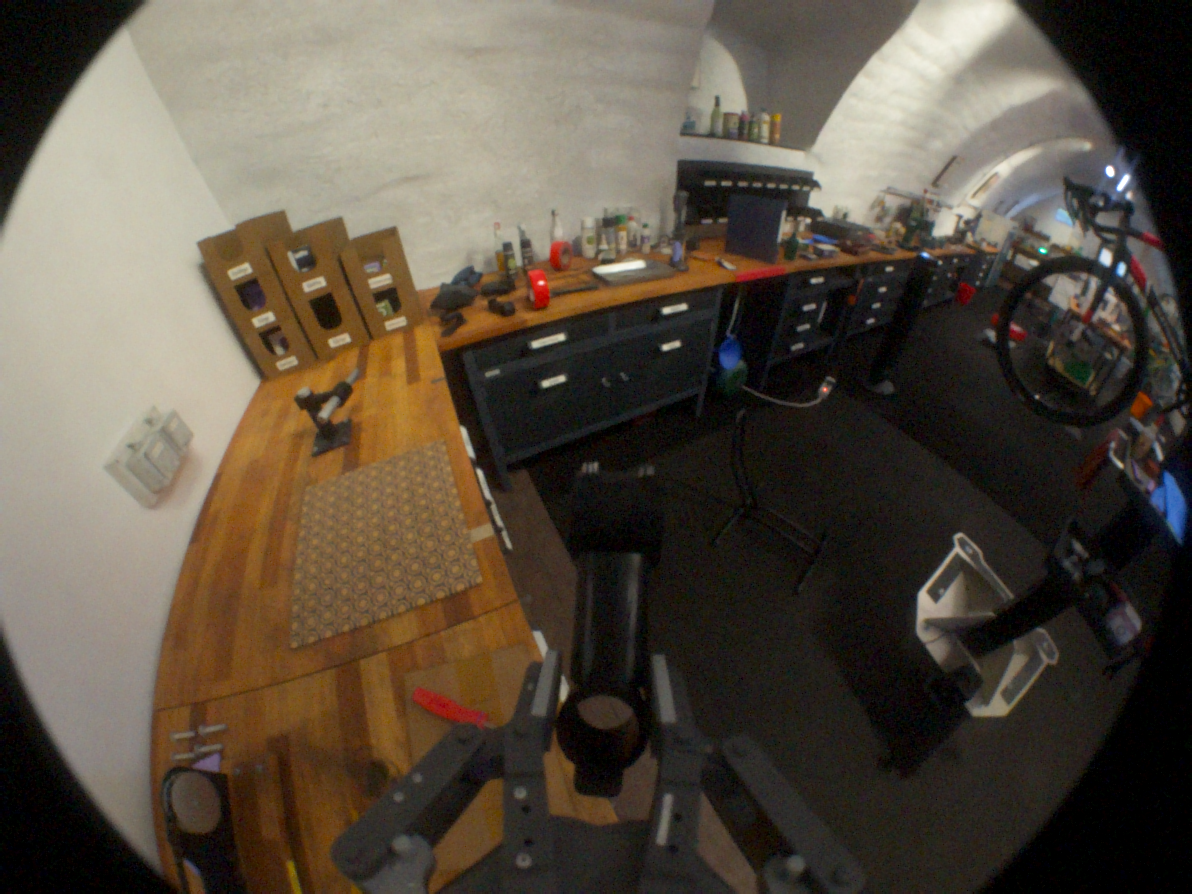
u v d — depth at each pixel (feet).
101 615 0.866
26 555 0.508
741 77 5.718
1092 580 1.259
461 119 3.594
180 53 1.231
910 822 1.628
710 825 2.171
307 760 0.921
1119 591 0.997
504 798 0.219
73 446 0.965
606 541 0.475
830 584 3.843
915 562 3.809
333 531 1.784
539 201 5.107
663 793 0.225
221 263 2.444
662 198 5.918
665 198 5.892
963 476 4.753
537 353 4.221
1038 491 4.115
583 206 5.488
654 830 0.191
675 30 3.242
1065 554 1.532
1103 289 1.566
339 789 0.859
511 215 5.105
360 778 0.906
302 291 3.067
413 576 1.578
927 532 4.106
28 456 0.634
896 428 5.849
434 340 3.570
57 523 0.757
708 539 4.576
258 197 3.121
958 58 3.231
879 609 3.463
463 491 1.997
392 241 3.243
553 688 0.374
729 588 4.019
